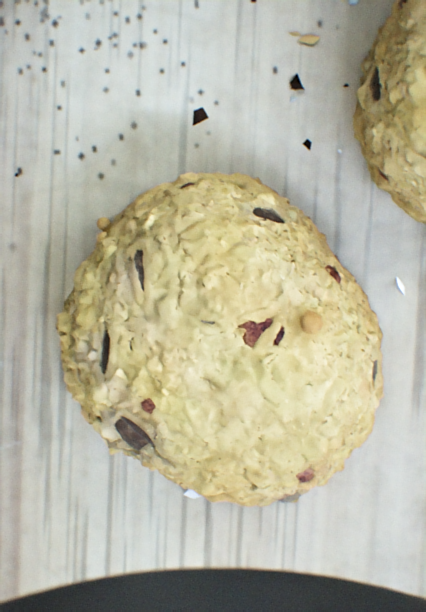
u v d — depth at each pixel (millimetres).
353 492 391
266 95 385
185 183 375
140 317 366
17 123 393
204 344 363
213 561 398
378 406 389
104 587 96
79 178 393
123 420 373
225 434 365
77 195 393
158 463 373
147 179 391
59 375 398
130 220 373
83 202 393
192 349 364
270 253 363
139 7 387
